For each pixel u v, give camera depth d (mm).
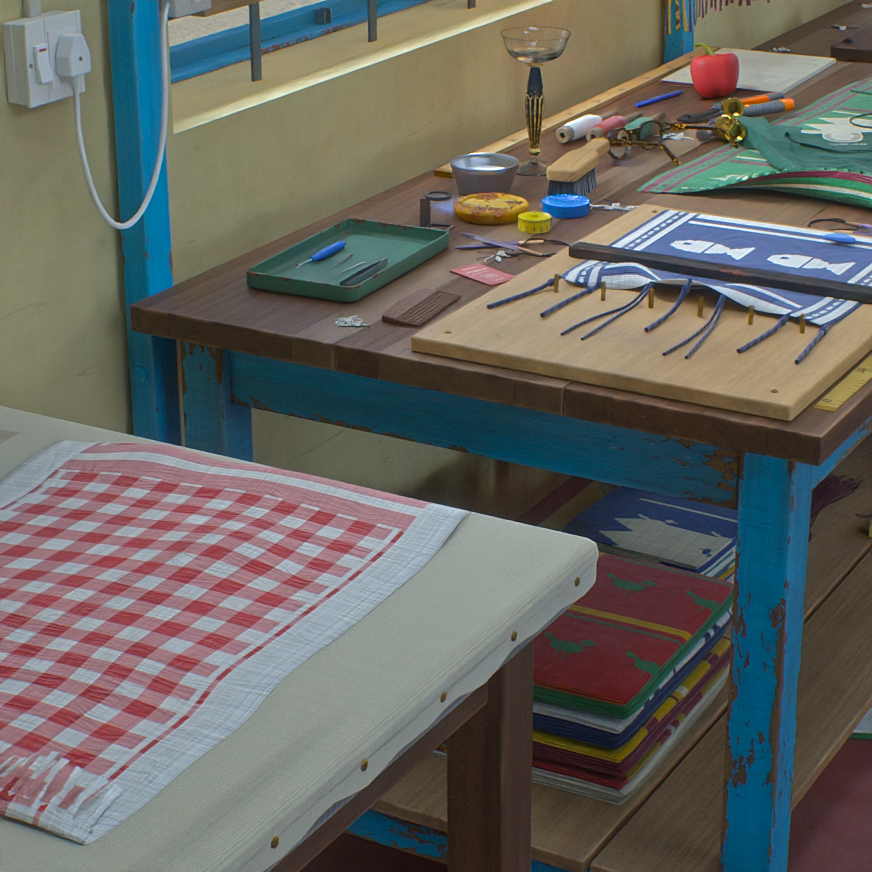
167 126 2553
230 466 2050
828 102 3413
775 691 2239
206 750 1555
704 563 2915
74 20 2314
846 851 2842
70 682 1654
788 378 2173
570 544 1889
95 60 2412
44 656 1695
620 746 2538
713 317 2343
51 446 2108
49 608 1774
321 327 2387
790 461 2142
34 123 2339
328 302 2471
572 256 2569
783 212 2817
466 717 1863
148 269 2487
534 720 2576
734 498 2206
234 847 1443
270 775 1523
